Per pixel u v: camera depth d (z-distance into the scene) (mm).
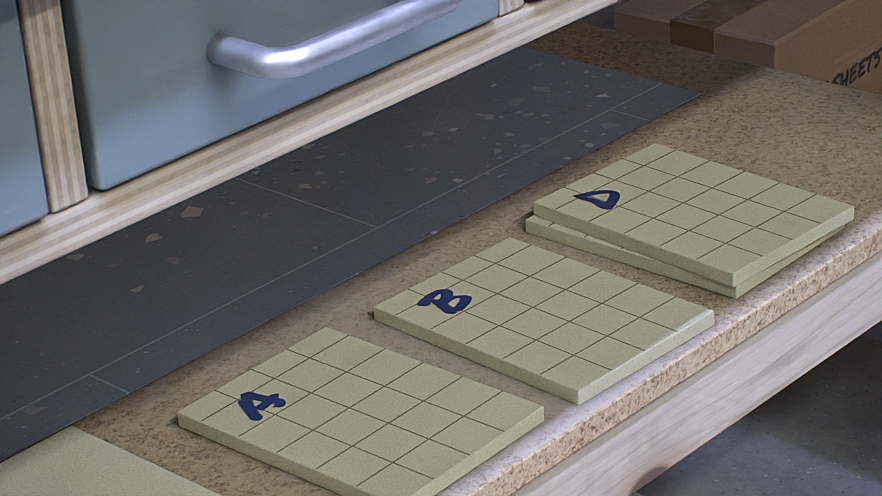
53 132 798
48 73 789
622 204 1436
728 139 1572
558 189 1512
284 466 1196
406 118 1642
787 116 1603
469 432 1204
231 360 1317
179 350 1330
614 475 1271
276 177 1558
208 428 1230
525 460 1196
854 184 1489
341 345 1305
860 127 1577
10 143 779
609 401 1244
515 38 982
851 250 1404
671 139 1578
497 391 1243
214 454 1219
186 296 1396
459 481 1177
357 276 1409
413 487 1156
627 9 2039
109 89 807
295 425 1222
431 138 1604
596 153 1564
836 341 1426
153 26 815
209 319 1365
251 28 853
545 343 1291
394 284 1396
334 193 1526
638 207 1430
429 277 1401
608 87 1673
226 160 867
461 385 1252
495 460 1195
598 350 1279
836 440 1988
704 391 1321
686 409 1311
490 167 1550
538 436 1215
